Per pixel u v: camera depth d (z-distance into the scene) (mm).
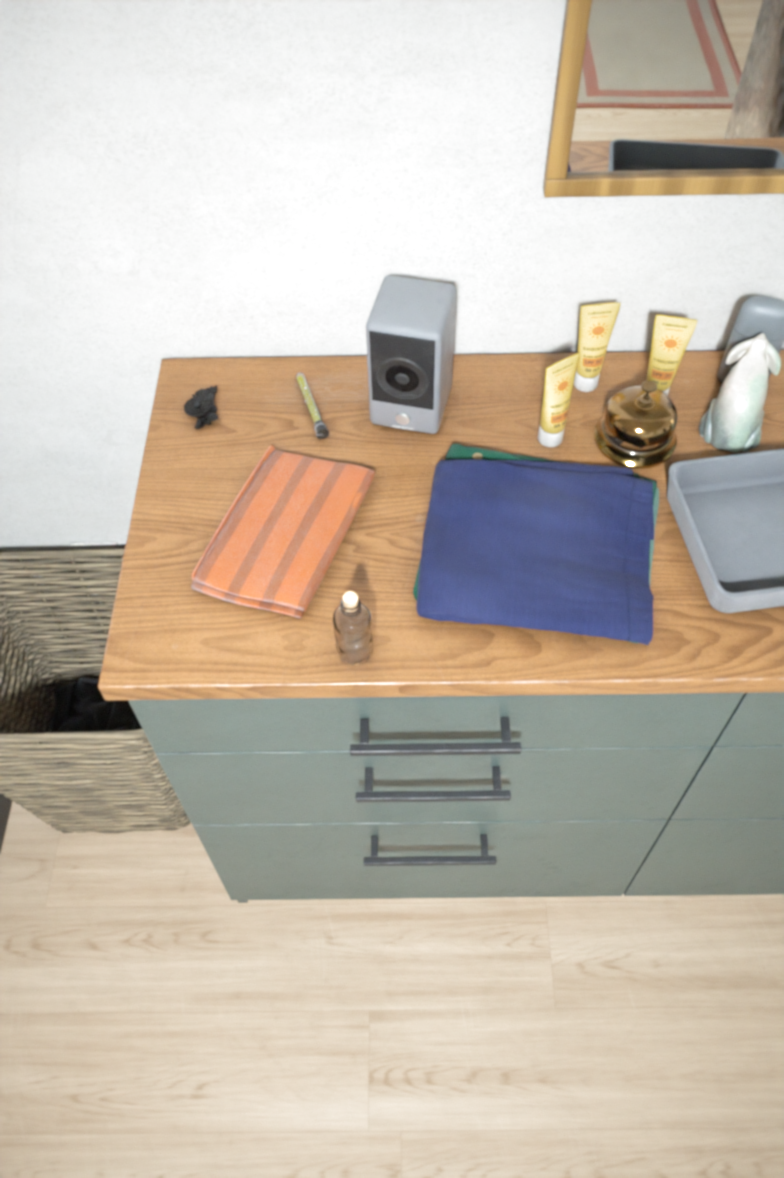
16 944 1697
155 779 1550
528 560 1041
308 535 1062
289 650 1010
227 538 1065
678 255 1163
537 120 1022
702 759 1186
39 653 1768
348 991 1645
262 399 1223
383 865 1377
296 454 1142
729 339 1185
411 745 1066
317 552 1050
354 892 1621
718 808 1320
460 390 1227
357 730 1113
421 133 1033
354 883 1581
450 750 1062
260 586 1030
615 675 988
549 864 1509
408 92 996
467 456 1140
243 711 1072
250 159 1056
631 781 1241
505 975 1657
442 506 1086
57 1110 1548
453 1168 1495
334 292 1204
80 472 1480
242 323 1244
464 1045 1595
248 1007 1633
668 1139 1514
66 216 1113
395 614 1034
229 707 1064
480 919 1712
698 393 1219
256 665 1000
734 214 1117
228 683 988
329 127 1027
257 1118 1538
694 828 1383
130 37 949
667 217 1120
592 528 1070
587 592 1013
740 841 1429
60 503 1541
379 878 1561
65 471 1478
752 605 1014
